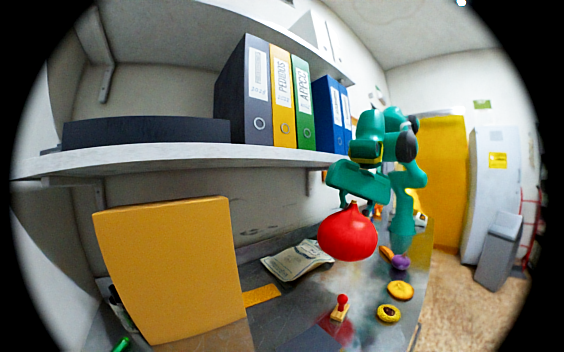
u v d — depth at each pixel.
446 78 1.201
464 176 1.328
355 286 0.416
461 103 1.146
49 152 0.109
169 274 0.231
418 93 1.642
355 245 0.294
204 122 0.257
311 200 0.879
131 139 0.184
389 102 2.004
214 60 0.425
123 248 0.184
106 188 0.323
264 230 0.698
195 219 0.259
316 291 0.421
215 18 0.246
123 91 0.311
